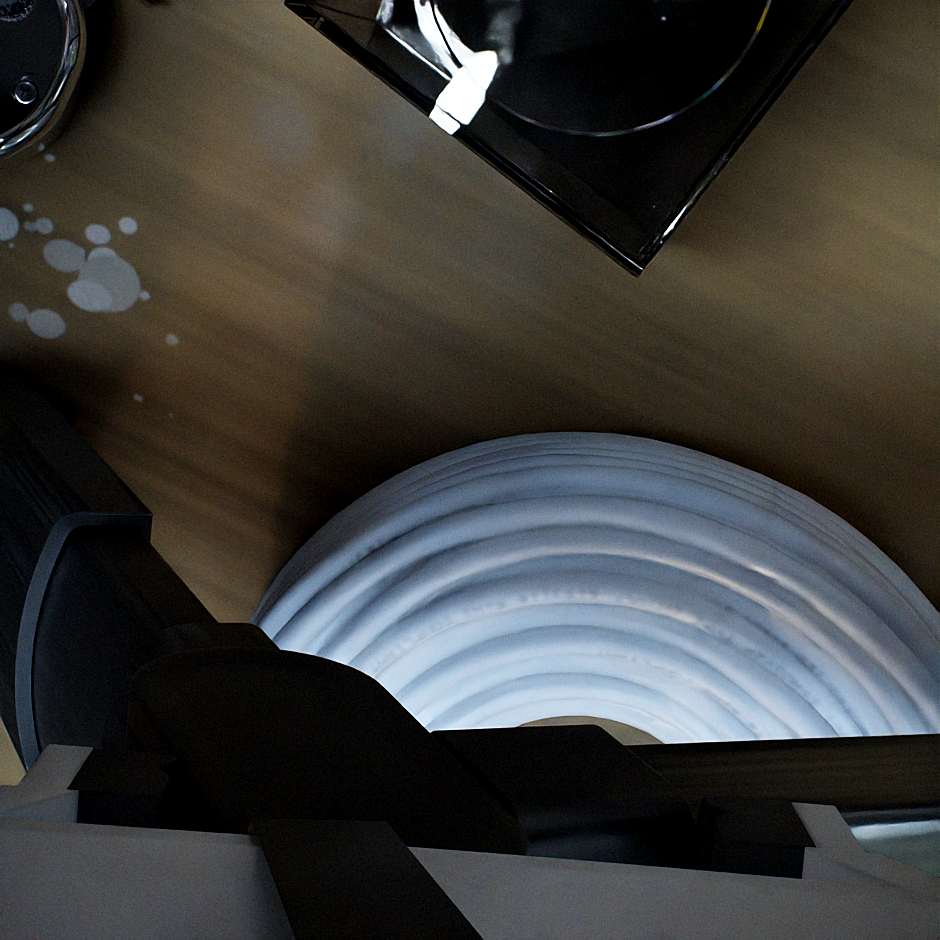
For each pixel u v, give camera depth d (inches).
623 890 5.68
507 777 7.96
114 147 15.56
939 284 15.00
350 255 15.51
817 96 14.82
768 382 15.31
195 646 9.33
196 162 15.50
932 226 14.91
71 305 15.87
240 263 15.63
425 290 15.49
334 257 15.53
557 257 15.31
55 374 16.01
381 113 15.24
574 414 15.55
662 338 15.34
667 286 15.25
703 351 15.32
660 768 8.61
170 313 15.79
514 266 15.36
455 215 15.34
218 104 15.38
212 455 15.99
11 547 12.31
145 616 10.14
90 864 5.54
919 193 14.87
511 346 15.50
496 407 15.62
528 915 5.43
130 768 7.54
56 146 15.61
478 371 15.58
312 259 15.55
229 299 15.70
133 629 10.09
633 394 15.46
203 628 9.61
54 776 7.36
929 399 15.19
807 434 15.36
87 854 5.61
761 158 14.96
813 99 14.82
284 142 15.38
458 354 15.57
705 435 15.46
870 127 14.82
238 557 16.15
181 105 15.42
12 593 12.02
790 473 15.44
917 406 15.21
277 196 15.48
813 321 15.17
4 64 14.27
